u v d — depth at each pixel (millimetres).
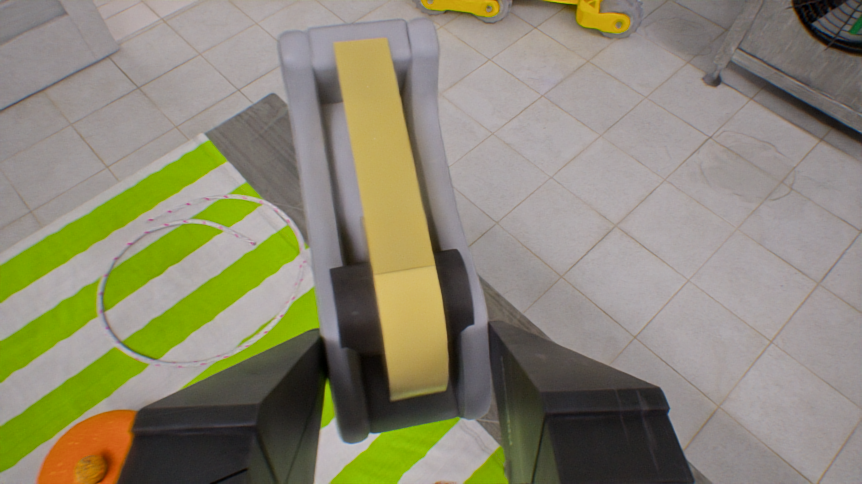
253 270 463
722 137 1575
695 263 1374
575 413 117
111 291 454
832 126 1591
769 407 1198
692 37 1783
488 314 442
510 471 167
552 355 152
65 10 1597
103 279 456
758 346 1266
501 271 1368
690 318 1302
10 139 1594
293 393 151
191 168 516
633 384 123
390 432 396
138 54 1766
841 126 1591
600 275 1360
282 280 458
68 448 352
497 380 189
